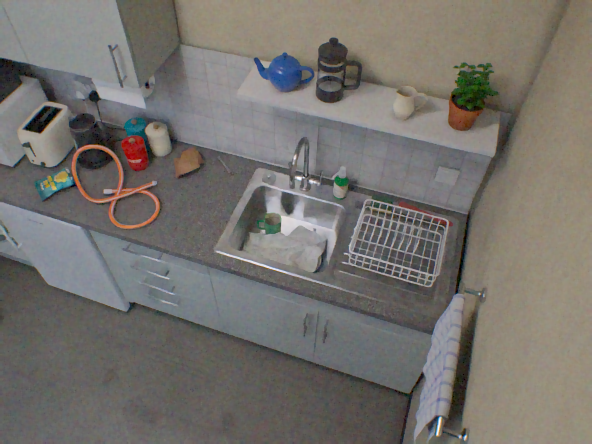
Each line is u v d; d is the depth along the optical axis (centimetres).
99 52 172.7
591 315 71.8
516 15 147.2
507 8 146.6
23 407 251.6
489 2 147.1
